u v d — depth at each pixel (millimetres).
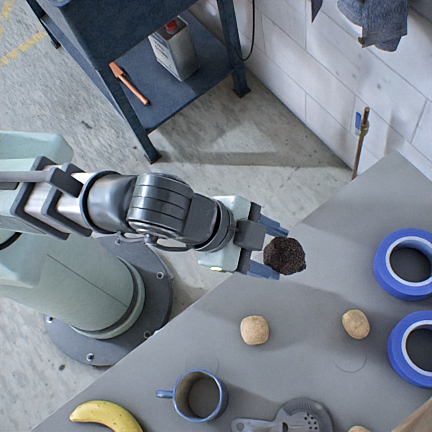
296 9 1544
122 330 1831
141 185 593
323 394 877
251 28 1911
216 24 2190
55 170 650
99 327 1744
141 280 1889
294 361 904
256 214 692
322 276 948
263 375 904
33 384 1892
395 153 1008
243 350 925
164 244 1999
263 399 891
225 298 964
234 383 908
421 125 1385
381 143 1641
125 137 2203
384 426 845
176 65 1943
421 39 1162
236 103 2169
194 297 1905
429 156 1452
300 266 734
